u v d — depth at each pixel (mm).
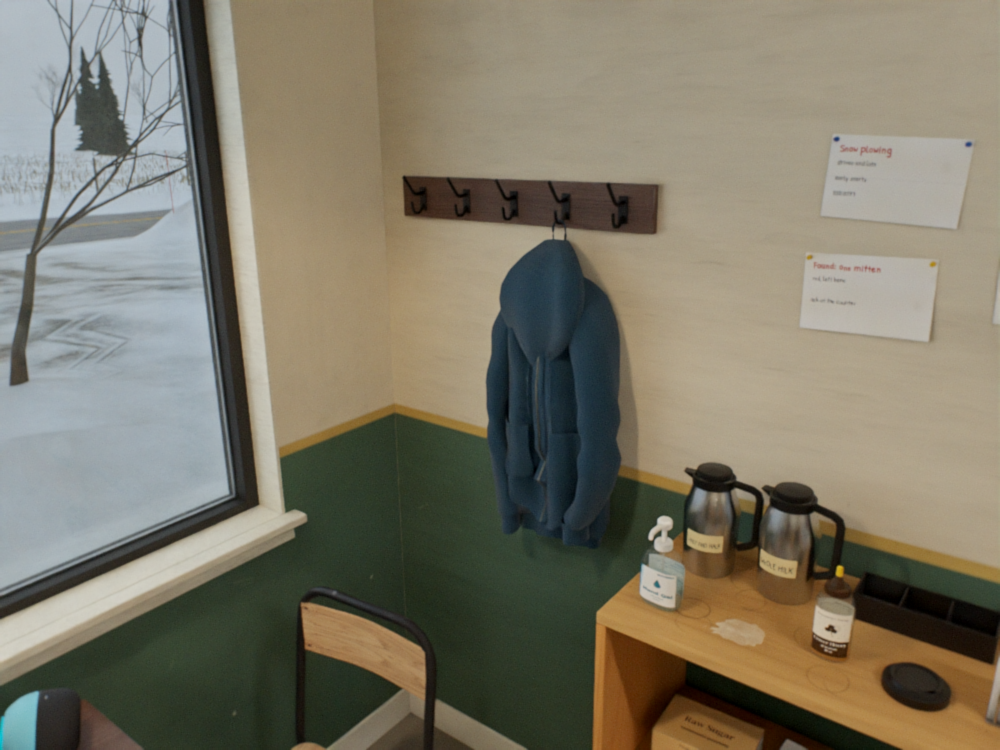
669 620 1372
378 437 2168
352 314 2013
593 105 1604
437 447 2131
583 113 1622
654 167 1554
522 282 1648
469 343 1969
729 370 1560
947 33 1208
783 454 1533
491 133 1775
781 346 1484
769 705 1673
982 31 1181
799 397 1486
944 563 1397
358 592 2208
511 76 1707
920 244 1300
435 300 2005
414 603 2356
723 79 1432
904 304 1333
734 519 1464
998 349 1267
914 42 1237
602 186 1615
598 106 1597
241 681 1920
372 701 2338
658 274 1605
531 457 1811
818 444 1485
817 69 1332
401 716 2445
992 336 1268
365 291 2036
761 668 1247
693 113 1481
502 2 1676
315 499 2017
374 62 1932
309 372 1930
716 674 1737
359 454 2119
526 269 1653
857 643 1305
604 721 1459
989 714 1129
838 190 1355
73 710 1330
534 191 1720
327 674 2162
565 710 2071
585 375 1632
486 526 2088
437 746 2343
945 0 1200
